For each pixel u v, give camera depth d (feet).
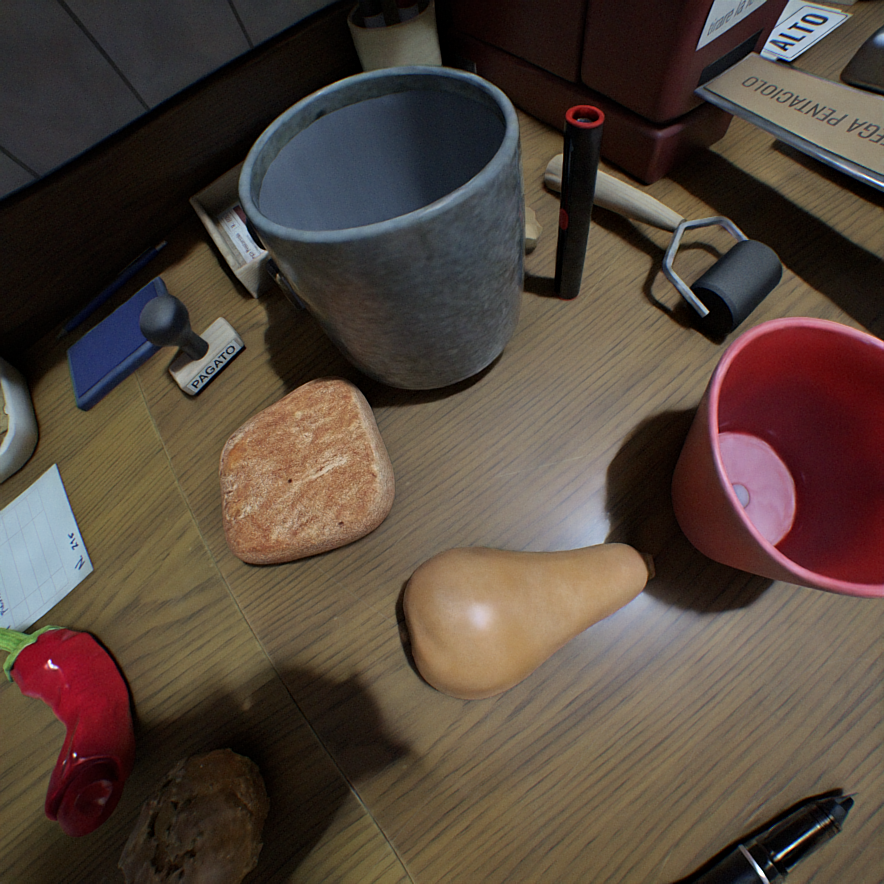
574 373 0.875
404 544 0.807
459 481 0.833
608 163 1.066
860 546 0.512
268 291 1.057
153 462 0.940
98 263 1.123
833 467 0.627
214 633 0.790
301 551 0.749
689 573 0.721
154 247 1.173
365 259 0.492
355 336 0.662
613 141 0.992
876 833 0.561
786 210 0.952
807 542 0.626
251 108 1.090
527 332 0.919
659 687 0.664
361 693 0.724
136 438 0.971
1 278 0.993
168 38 0.893
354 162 0.731
